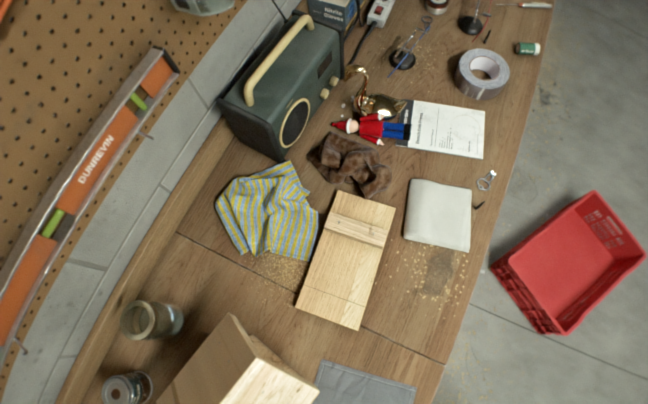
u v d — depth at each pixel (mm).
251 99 675
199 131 756
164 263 764
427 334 686
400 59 897
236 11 656
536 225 1648
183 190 754
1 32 290
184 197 768
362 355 680
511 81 879
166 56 493
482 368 1449
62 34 364
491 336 1492
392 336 689
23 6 301
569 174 1727
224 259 760
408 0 994
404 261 738
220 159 844
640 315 1465
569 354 1439
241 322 713
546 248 1593
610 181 1702
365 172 778
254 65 724
